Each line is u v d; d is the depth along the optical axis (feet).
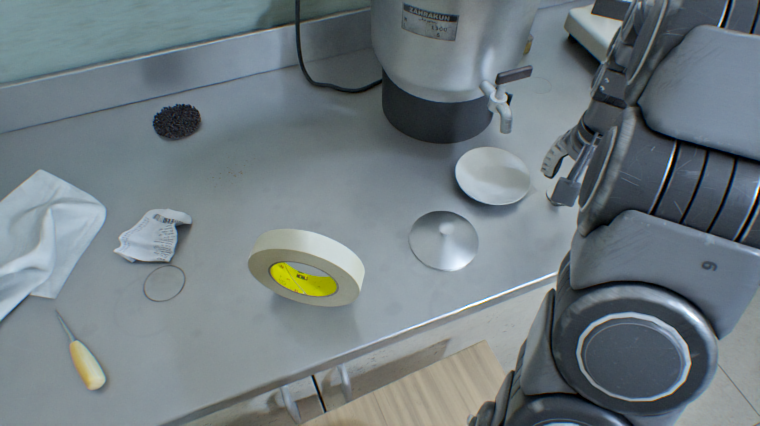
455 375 2.147
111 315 1.865
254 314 1.874
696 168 0.511
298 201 2.206
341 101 2.615
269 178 2.286
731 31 0.516
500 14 1.786
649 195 0.524
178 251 2.041
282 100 2.616
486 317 2.441
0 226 2.102
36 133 2.451
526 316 2.727
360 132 2.475
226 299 1.911
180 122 2.449
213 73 2.636
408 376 2.143
